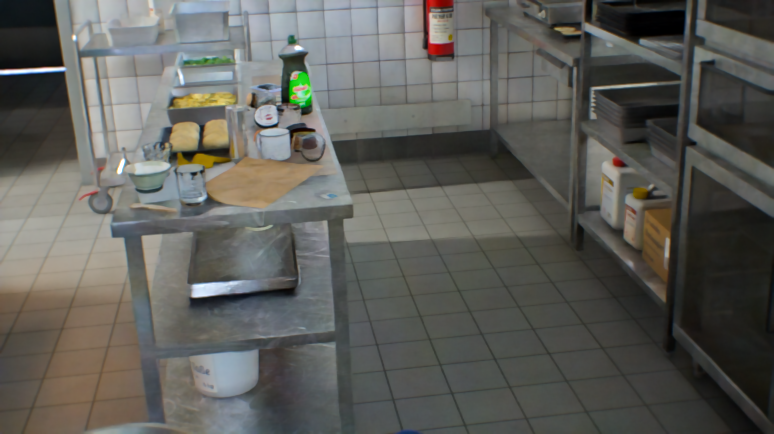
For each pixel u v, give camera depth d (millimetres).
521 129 5619
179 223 2396
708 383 3262
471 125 5792
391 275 4203
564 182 4682
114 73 5384
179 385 2974
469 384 3309
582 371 3366
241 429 2729
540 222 4746
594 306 3845
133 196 2560
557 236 4564
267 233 3176
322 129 3133
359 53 5546
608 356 3460
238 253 3021
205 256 3008
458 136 5804
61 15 5234
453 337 3638
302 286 2856
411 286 4087
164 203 2498
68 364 3548
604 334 3619
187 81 3842
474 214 4886
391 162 5780
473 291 4018
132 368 3502
